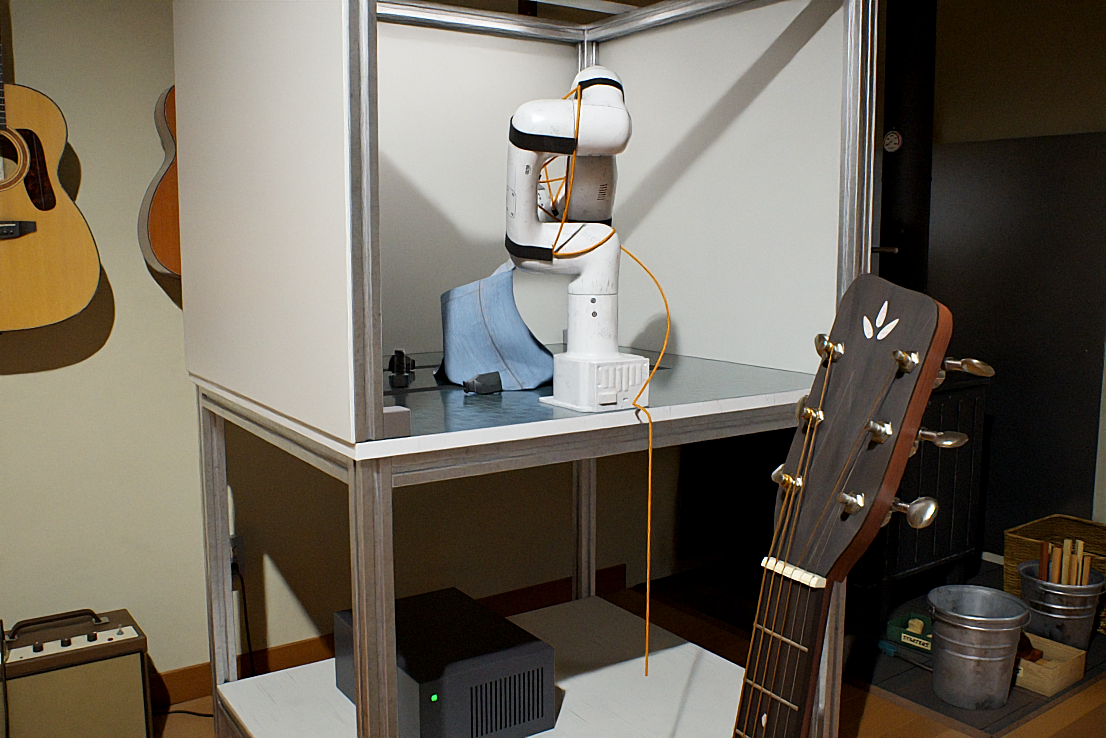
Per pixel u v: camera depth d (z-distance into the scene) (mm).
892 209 3077
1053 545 2883
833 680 1874
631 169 2324
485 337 1738
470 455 1363
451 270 2279
